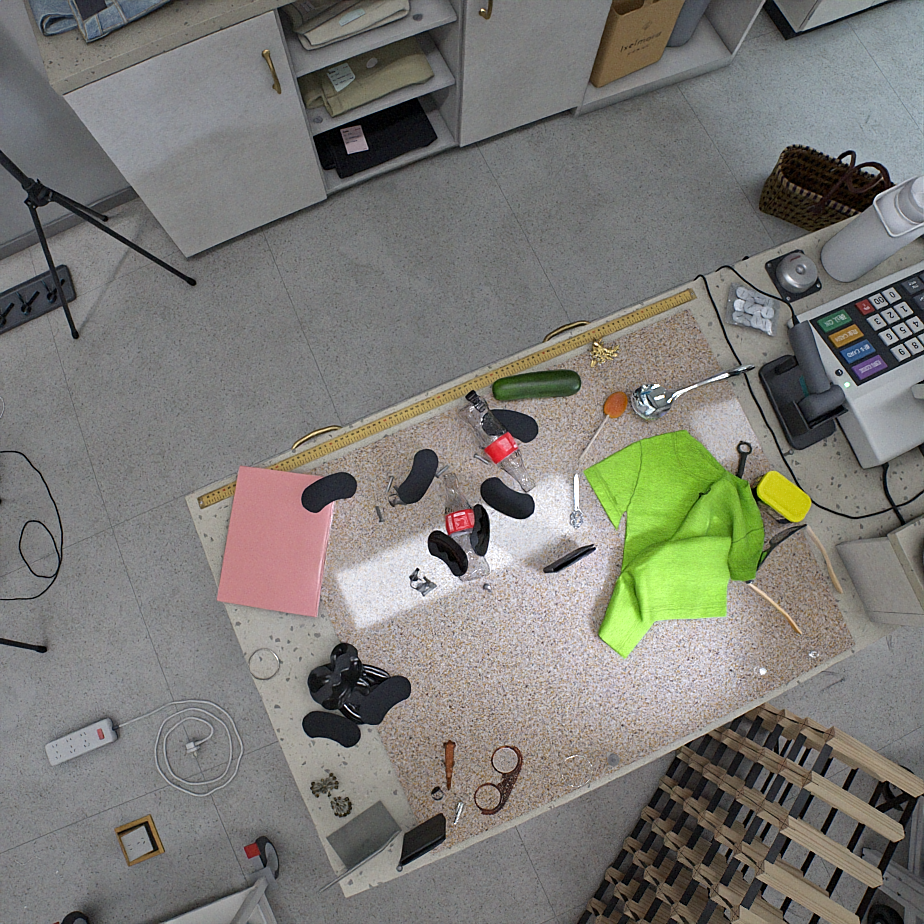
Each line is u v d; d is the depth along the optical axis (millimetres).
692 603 1063
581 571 1084
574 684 1052
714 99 2269
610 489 1106
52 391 2086
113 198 2158
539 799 1019
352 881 1000
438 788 1015
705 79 2285
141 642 1942
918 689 1896
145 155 1578
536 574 1084
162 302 2138
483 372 1149
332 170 2100
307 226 2182
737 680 1049
